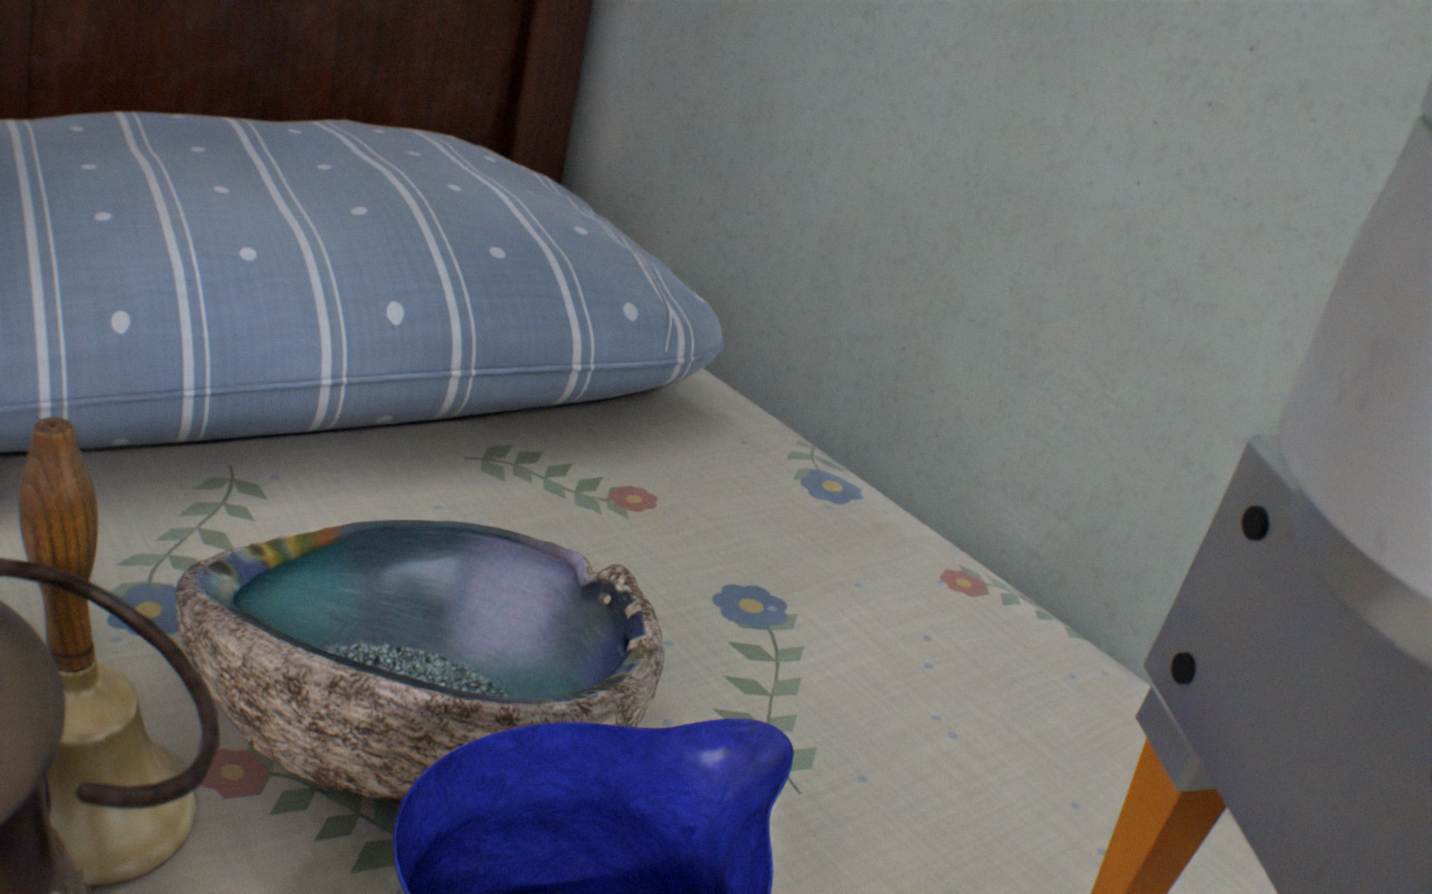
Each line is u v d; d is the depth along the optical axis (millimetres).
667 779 344
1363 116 603
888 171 889
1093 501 778
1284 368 661
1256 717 198
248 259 650
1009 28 786
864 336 927
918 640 646
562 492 720
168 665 509
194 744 470
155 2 923
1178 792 232
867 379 929
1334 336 162
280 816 446
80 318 583
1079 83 749
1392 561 149
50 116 912
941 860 496
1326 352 164
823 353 964
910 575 709
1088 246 760
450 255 714
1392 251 150
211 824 433
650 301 777
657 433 813
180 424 625
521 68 1133
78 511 360
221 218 668
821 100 934
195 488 640
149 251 624
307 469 684
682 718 551
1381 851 164
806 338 978
